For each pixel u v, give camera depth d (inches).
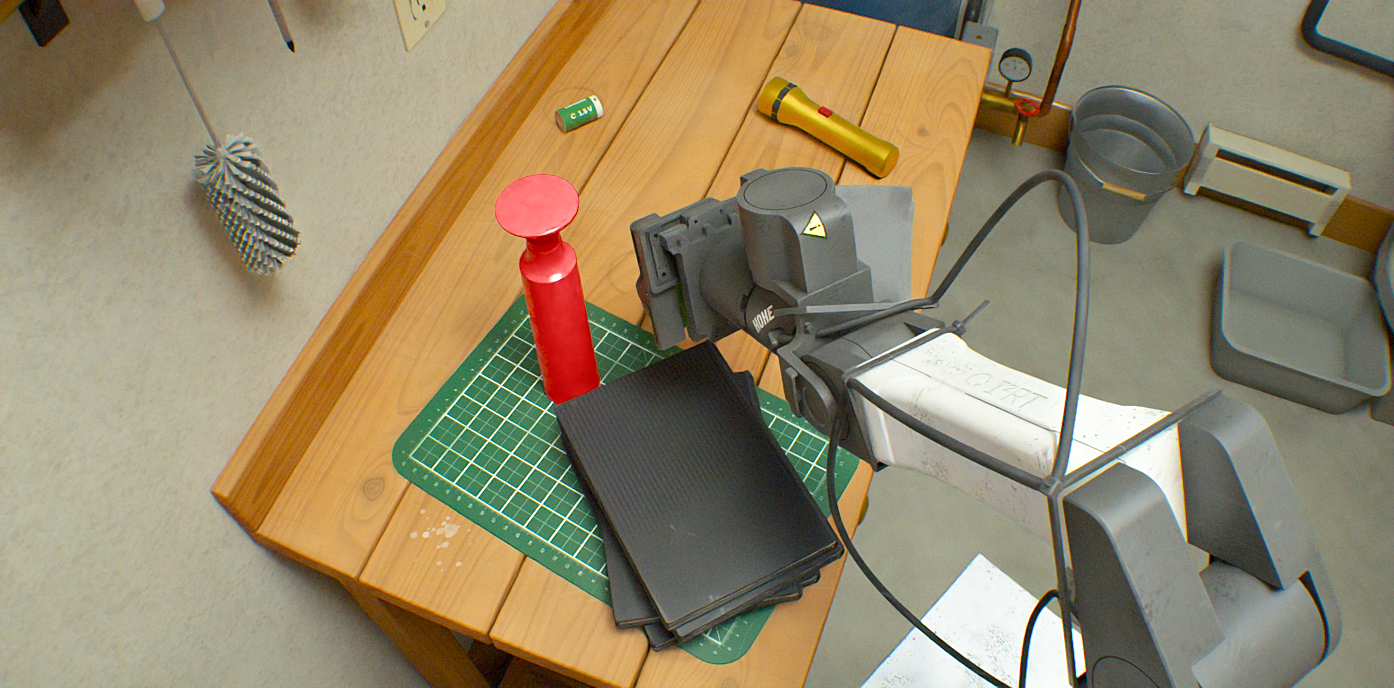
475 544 31.45
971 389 17.46
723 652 29.26
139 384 25.21
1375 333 71.65
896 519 68.44
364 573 30.82
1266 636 12.91
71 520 23.67
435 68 35.71
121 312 23.80
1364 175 77.42
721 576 27.72
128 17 20.95
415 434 33.67
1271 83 74.88
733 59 45.14
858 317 21.71
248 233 25.16
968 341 77.10
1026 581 65.50
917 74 44.57
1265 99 76.33
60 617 23.90
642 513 28.87
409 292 37.41
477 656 57.56
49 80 19.27
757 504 29.01
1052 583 65.34
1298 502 13.39
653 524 28.67
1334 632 13.25
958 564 66.37
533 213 26.78
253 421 31.09
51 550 23.11
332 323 33.18
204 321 27.31
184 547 28.97
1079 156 77.54
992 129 90.50
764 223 21.44
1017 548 66.94
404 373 35.27
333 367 33.62
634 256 38.30
